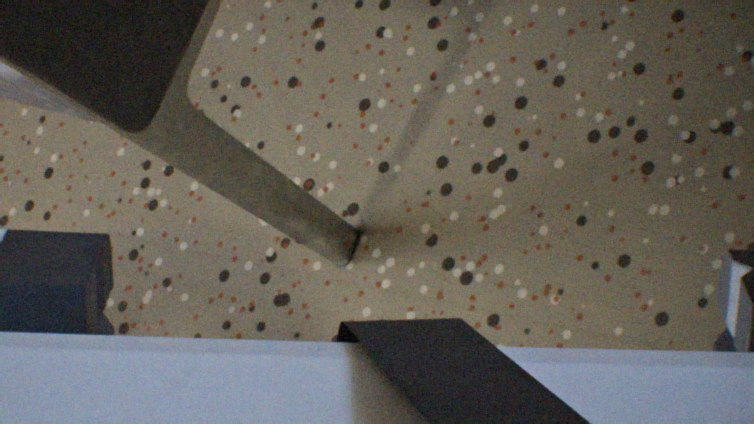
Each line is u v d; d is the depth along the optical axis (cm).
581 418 10.6
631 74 162.7
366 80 178.0
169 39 147.5
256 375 13.2
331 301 172.0
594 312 157.3
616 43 164.5
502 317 161.9
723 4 159.9
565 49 167.1
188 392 12.9
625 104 162.0
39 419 12.5
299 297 174.0
